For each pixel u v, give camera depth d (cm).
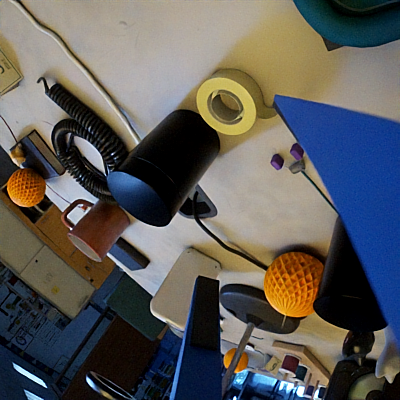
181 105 28.0
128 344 329.0
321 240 32.1
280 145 25.7
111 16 23.5
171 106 28.7
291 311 31.9
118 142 37.2
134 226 55.8
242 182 31.8
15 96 42.8
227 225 39.5
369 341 25.0
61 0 24.3
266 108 23.3
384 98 17.7
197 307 10.2
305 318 49.3
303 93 20.9
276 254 38.8
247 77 21.9
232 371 46.7
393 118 18.3
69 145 43.0
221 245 41.1
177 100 27.7
